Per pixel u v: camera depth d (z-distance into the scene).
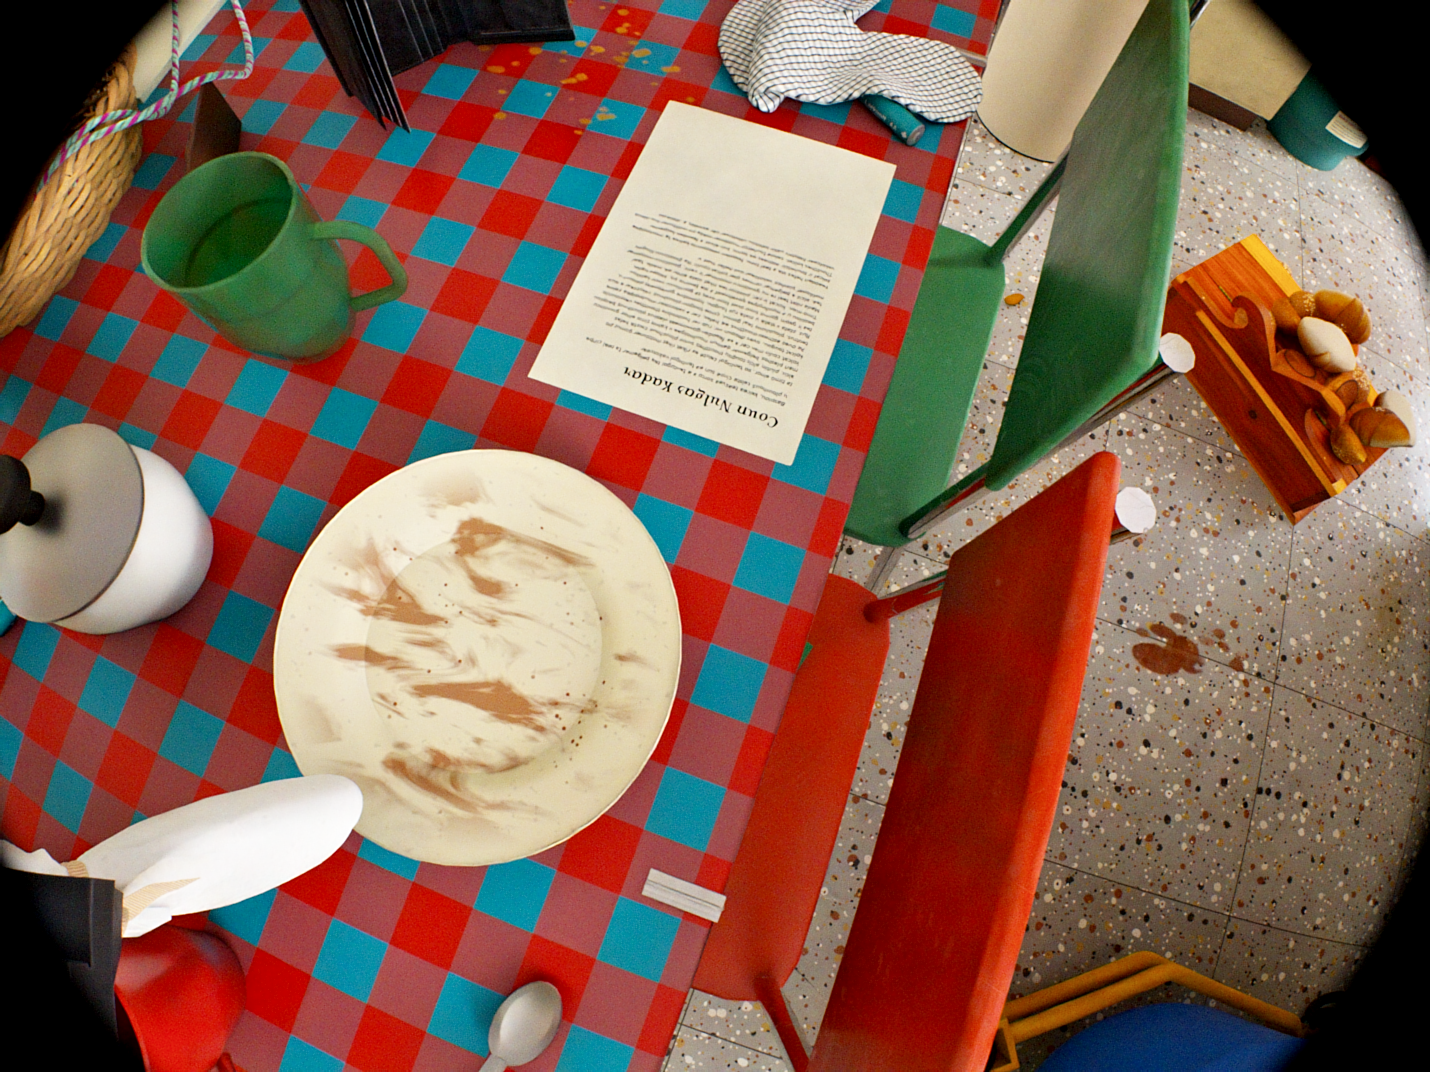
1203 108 1.376
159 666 0.314
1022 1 1.096
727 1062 0.918
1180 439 1.171
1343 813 1.004
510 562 0.323
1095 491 0.281
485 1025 0.277
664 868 0.296
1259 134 1.380
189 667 0.314
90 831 0.292
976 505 1.133
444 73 0.411
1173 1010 0.799
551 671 0.311
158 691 0.311
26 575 0.246
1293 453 1.066
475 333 0.361
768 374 0.356
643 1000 0.281
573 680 0.310
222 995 0.245
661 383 0.354
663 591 0.308
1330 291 1.017
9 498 0.223
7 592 0.250
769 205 0.383
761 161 0.392
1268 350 1.018
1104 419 0.366
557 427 0.347
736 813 0.302
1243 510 1.139
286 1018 0.275
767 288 0.369
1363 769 1.023
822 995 0.943
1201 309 1.099
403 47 0.396
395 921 0.288
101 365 0.356
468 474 0.322
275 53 0.420
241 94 0.410
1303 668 1.068
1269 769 1.025
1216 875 0.984
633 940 0.288
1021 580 0.327
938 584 0.470
